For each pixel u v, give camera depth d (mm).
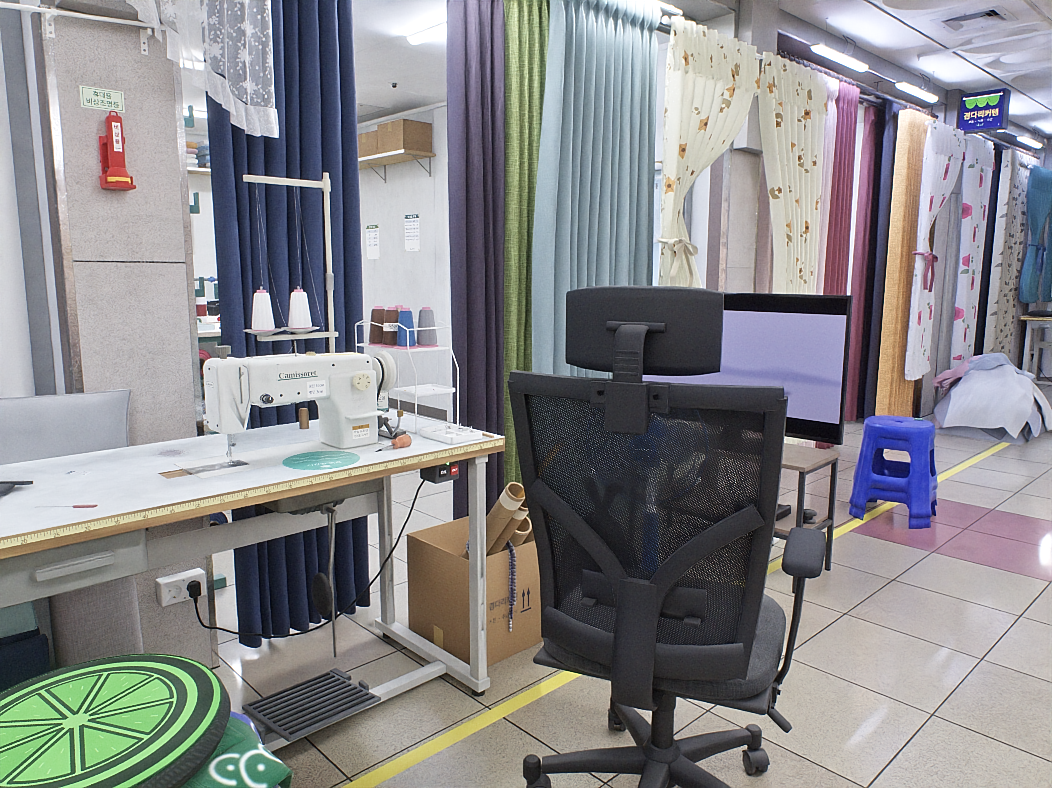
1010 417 5401
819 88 4268
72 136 1906
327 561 2568
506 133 3092
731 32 3868
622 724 1993
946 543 3413
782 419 1215
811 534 1560
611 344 1301
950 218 6406
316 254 2394
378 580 2986
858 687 2227
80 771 998
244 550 2355
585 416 1349
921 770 1857
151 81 2016
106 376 2022
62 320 1997
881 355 5792
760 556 1317
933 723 2051
